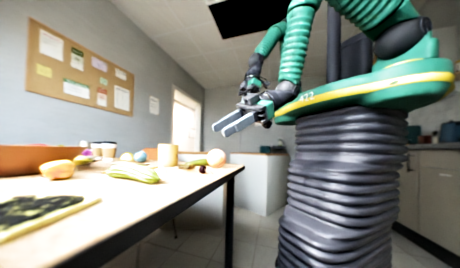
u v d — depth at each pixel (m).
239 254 1.150
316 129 0.610
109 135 1.902
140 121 2.344
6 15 1.155
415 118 1.906
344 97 0.475
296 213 0.591
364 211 0.459
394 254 1.197
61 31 1.454
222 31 2.270
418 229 1.244
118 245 0.138
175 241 1.291
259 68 0.657
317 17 2.037
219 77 3.786
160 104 2.754
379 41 0.452
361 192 0.457
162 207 0.196
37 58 1.302
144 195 0.236
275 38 0.703
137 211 0.176
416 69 0.368
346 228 0.470
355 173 0.468
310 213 0.545
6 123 1.164
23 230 0.123
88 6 1.661
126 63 2.103
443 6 1.623
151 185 0.301
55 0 1.411
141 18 2.125
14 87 1.197
